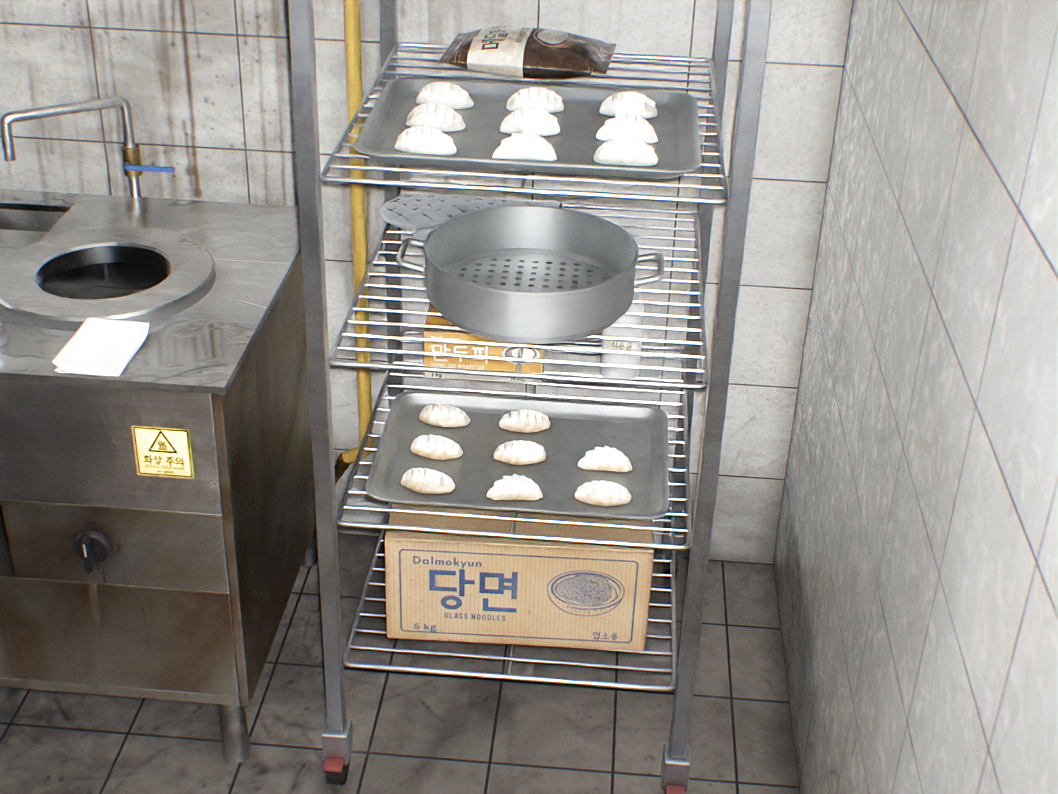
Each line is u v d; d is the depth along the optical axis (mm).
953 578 1383
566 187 2437
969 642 1309
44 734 2327
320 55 2357
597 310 1936
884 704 1664
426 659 2516
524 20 2300
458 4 2296
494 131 1906
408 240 2062
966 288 1406
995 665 1221
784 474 2687
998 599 1225
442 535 2109
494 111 1978
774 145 2370
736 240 1738
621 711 2414
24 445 1986
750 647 2571
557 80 2111
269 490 2233
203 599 2097
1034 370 1164
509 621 2165
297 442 2415
